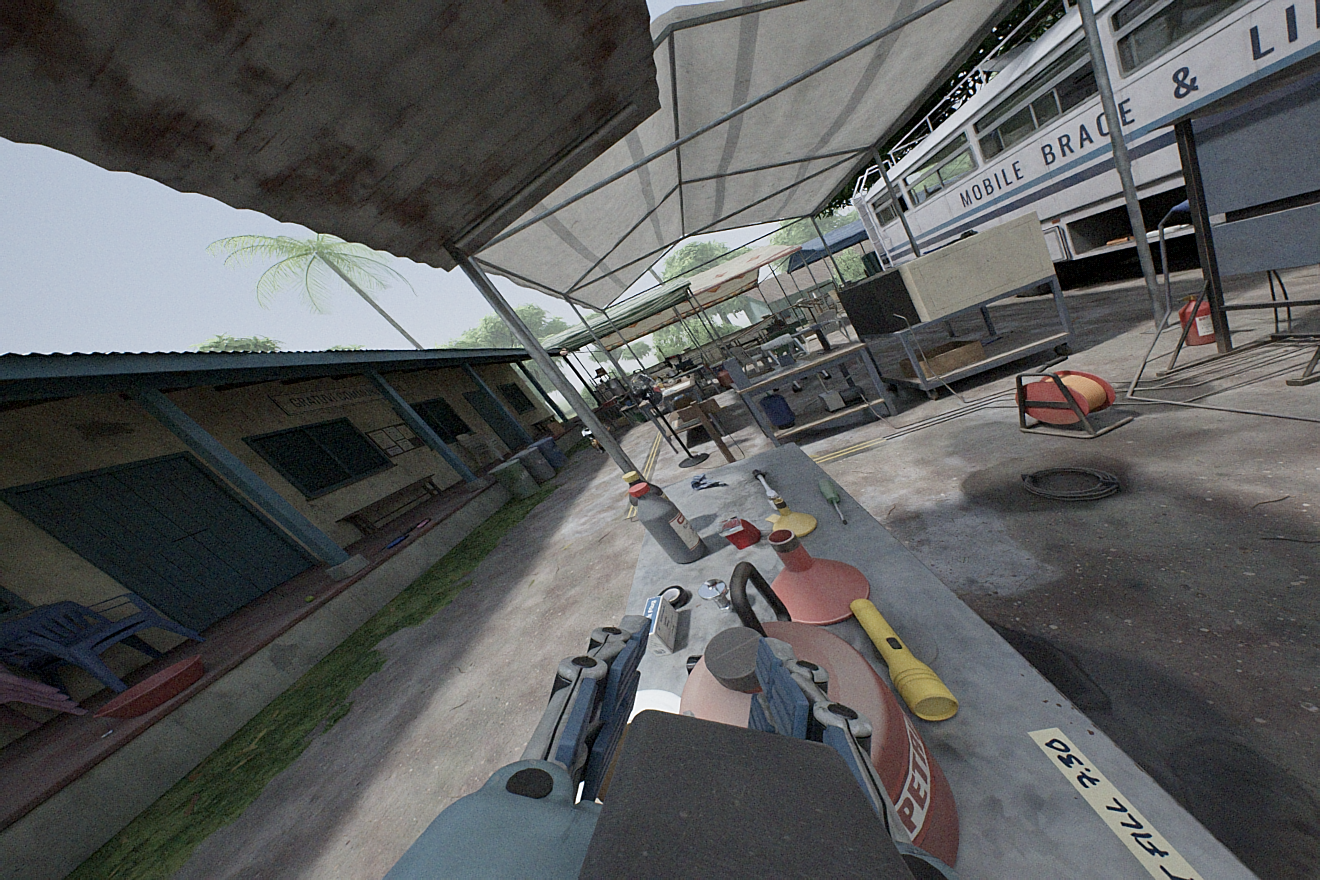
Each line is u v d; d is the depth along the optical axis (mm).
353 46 543
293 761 1736
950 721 368
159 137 519
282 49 500
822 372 4735
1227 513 1110
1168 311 2007
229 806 1618
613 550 2526
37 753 2149
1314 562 911
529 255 3002
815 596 542
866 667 300
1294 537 980
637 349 29440
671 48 2128
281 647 2578
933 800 273
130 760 1880
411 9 535
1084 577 1098
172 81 468
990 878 271
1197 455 1353
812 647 322
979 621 449
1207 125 2597
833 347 2975
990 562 1272
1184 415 1577
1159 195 3520
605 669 116
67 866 1622
